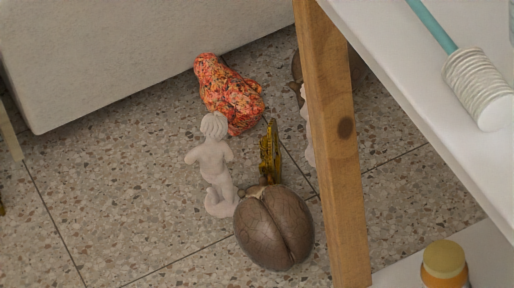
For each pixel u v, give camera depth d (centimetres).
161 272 211.1
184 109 233.4
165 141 229.1
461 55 115.6
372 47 123.0
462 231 182.1
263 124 228.7
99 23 212.6
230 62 239.4
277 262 201.3
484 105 112.3
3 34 205.4
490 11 124.0
